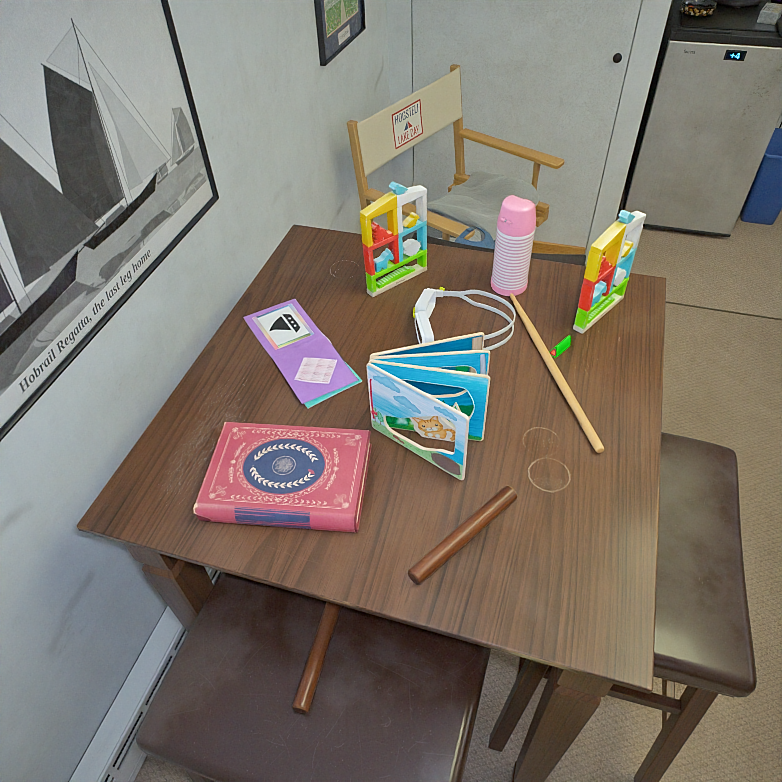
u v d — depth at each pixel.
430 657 0.955
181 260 1.353
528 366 1.124
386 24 2.278
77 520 1.195
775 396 2.202
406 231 1.221
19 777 1.180
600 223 2.590
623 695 1.142
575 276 1.290
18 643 1.109
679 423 2.139
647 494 0.938
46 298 1.003
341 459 0.960
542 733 1.074
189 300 1.412
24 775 1.192
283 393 1.104
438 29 2.246
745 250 2.758
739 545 1.078
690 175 2.641
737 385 2.243
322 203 2.034
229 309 1.592
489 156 2.527
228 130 1.429
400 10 2.238
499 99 2.356
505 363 1.132
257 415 1.072
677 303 2.541
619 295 1.228
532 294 1.258
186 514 0.946
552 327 1.190
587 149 2.392
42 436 1.068
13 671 1.111
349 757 0.874
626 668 0.773
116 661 1.414
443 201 2.251
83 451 1.173
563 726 1.016
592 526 0.906
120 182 1.112
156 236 1.238
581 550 0.881
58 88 0.946
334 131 2.013
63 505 1.150
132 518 0.945
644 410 1.046
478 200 2.217
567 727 1.014
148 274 1.225
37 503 1.087
